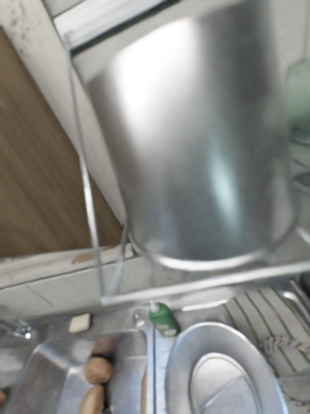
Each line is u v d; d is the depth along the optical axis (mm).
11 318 867
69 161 331
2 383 951
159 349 617
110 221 428
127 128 123
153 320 552
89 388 803
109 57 296
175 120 108
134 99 110
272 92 115
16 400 657
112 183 413
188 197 131
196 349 511
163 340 635
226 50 95
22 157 229
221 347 503
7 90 237
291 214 161
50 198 257
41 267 621
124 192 171
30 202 221
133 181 148
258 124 114
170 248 165
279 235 155
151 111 109
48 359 808
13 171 211
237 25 92
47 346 793
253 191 130
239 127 111
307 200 461
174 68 96
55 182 277
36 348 770
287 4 261
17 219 198
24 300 765
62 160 311
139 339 740
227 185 124
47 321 847
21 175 220
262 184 130
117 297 168
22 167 225
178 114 106
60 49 277
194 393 464
